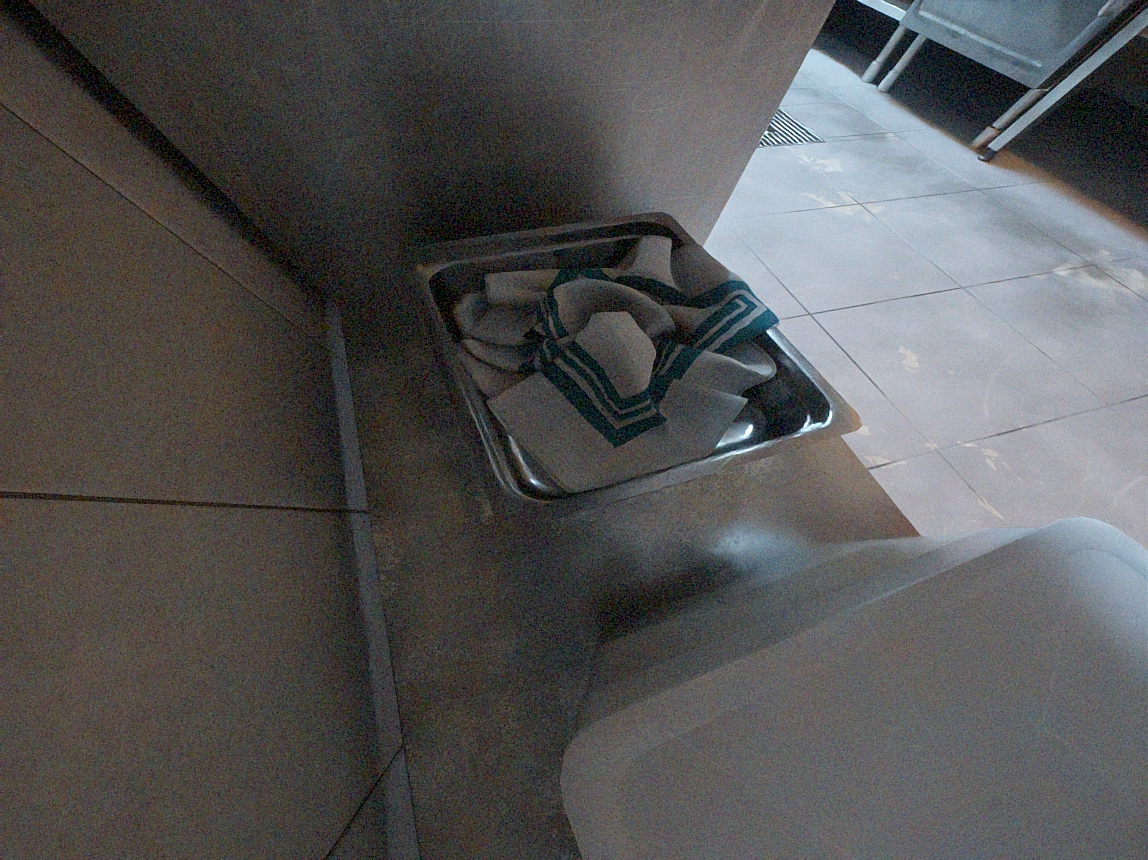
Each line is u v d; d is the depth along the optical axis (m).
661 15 0.218
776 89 0.277
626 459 0.262
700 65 0.249
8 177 0.146
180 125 0.213
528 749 0.214
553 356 0.266
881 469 0.516
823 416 0.228
